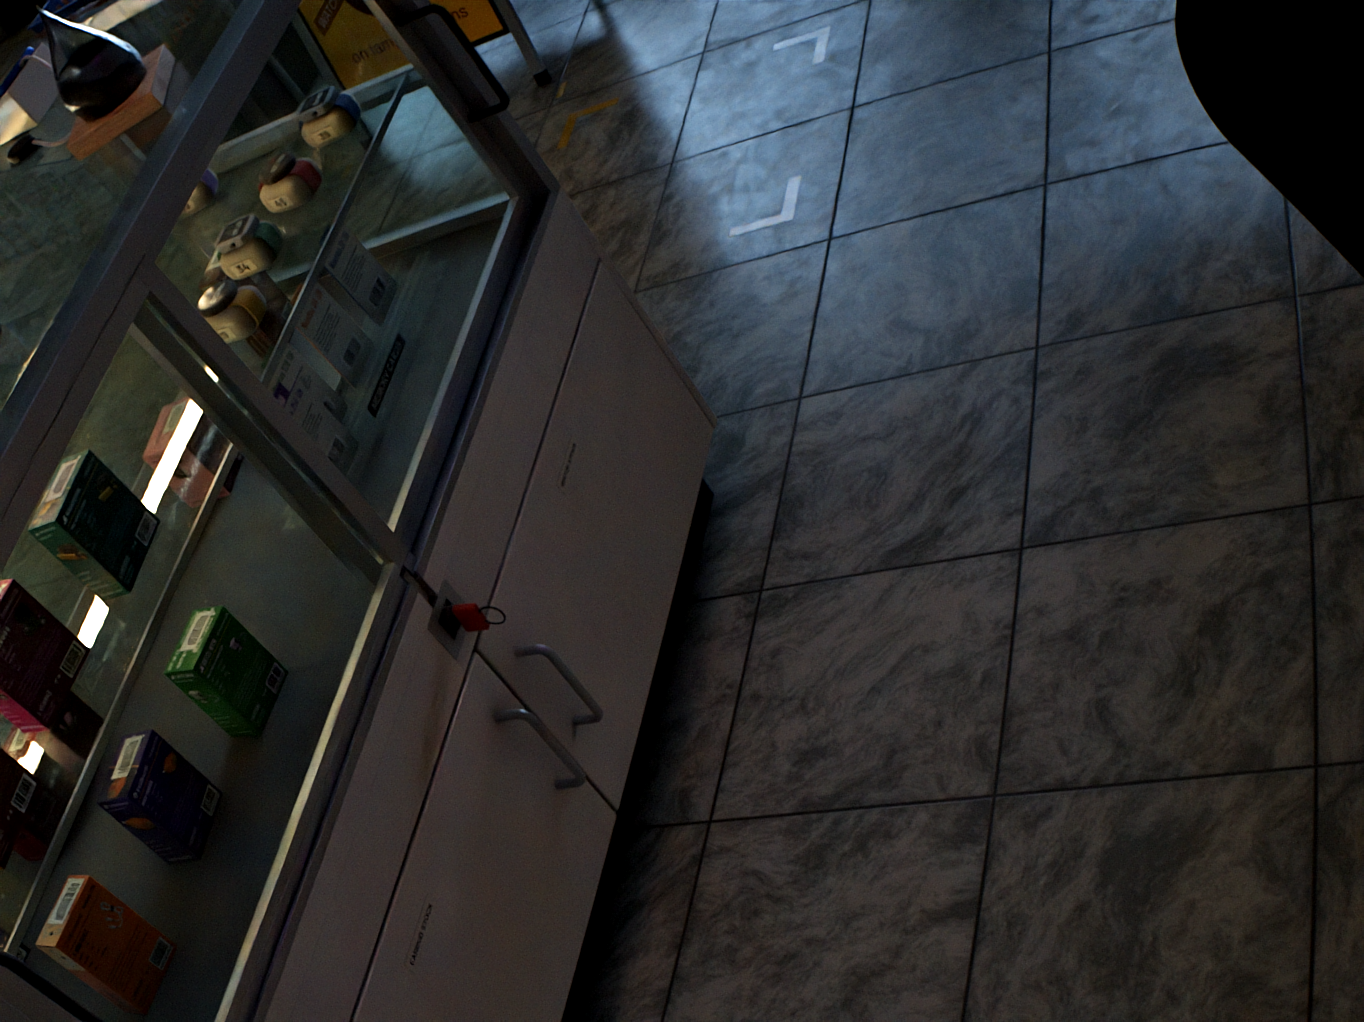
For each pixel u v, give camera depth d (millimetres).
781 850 1821
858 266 2296
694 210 2622
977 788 1705
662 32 3033
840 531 2033
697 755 1975
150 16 3535
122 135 4511
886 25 2601
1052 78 2265
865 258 2296
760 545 2106
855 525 2023
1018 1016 1533
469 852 1643
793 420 2199
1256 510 1662
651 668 1940
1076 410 1899
